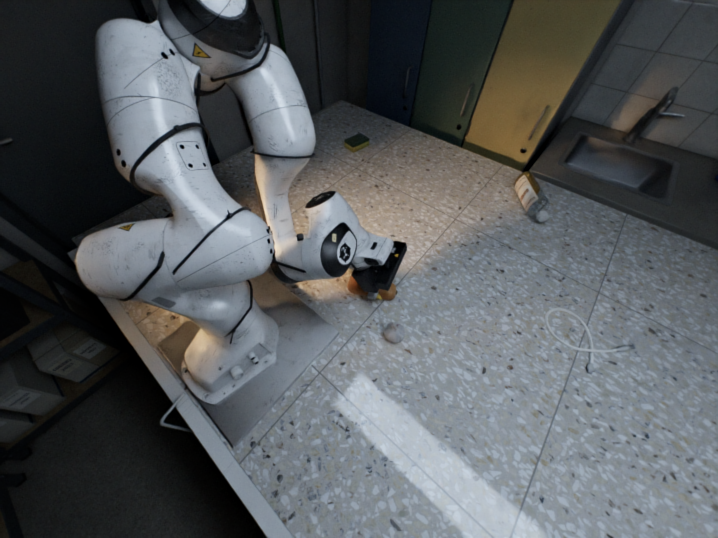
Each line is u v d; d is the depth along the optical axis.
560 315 0.732
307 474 0.530
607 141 1.262
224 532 1.135
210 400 0.583
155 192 0.379
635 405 0.604
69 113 1.153
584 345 0.683
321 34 1.776
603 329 0.709
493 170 1.112
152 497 1.199
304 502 0.506
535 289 0.779
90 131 1.232
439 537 0.479
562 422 0.584
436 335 0.697
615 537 0.480
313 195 1.016
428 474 0.531
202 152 0.386
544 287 0.783
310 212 0.540
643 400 0.610
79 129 1.202
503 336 0.696
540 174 1.123
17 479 1.202
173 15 0.343
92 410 1.399
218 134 1.604
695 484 0.523
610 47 1.190
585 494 0.514
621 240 0.890
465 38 1.077
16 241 1.179
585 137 1.294
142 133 0.334
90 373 1.356
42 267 1.236
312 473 0.531
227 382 0.598
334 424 0.580
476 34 1.048
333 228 0.526
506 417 0.589
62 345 1.226
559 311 0.739
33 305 1.087
